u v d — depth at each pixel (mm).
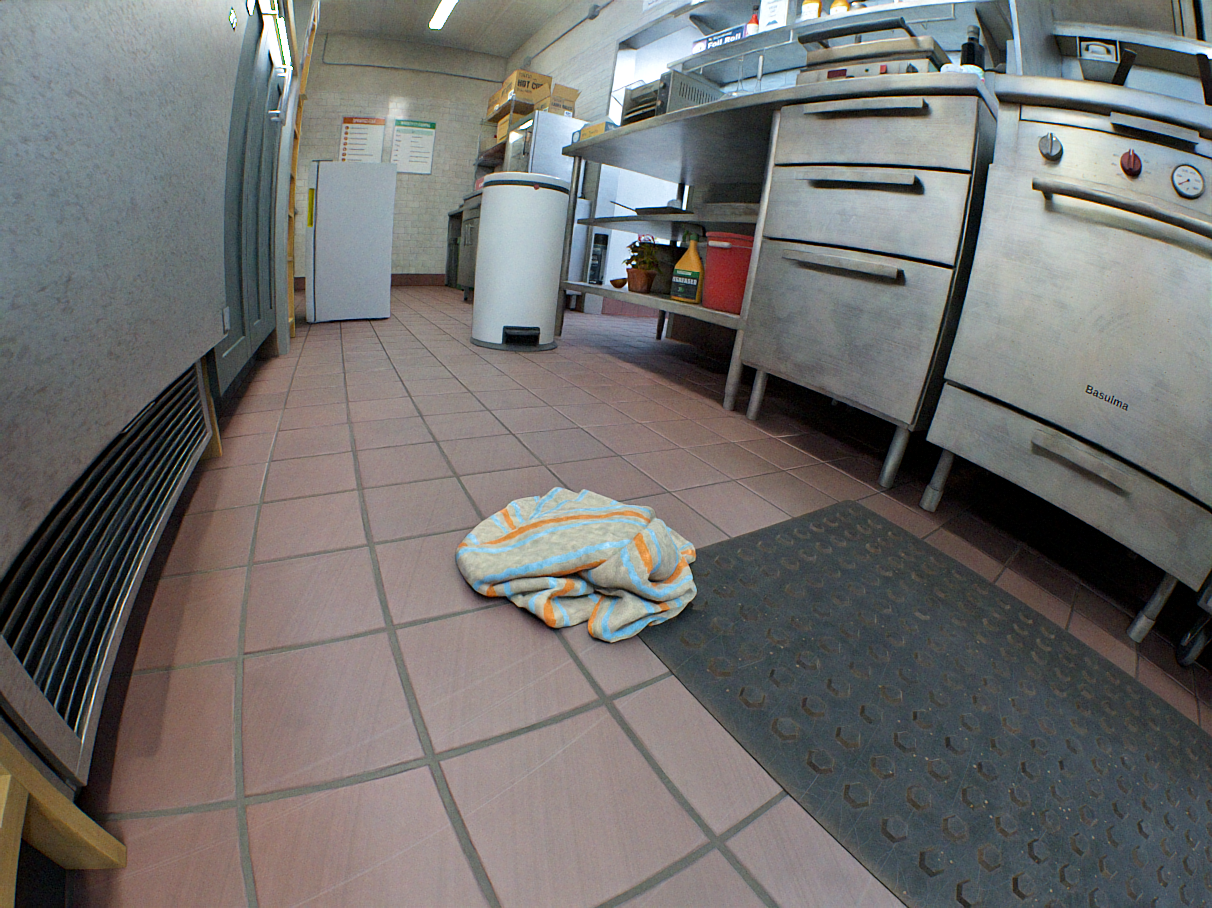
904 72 660
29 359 126
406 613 446
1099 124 344
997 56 772
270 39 603
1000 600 555
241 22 336
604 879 240
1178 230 286
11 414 114
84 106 114
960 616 517
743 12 1421
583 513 557
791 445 1101
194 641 341
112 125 154
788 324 1035
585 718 366
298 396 1014
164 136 245
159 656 310
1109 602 575
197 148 339
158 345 319
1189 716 294
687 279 1486
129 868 142
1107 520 489
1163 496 399
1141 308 380
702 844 268
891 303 801
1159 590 434
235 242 723
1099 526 502
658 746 347
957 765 313
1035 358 558
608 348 1995
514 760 319
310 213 1785
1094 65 496
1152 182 307
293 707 315
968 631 494
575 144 1661
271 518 550
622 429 1036
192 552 452
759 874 245
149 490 447
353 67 3263
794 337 1027
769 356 1102
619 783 312
